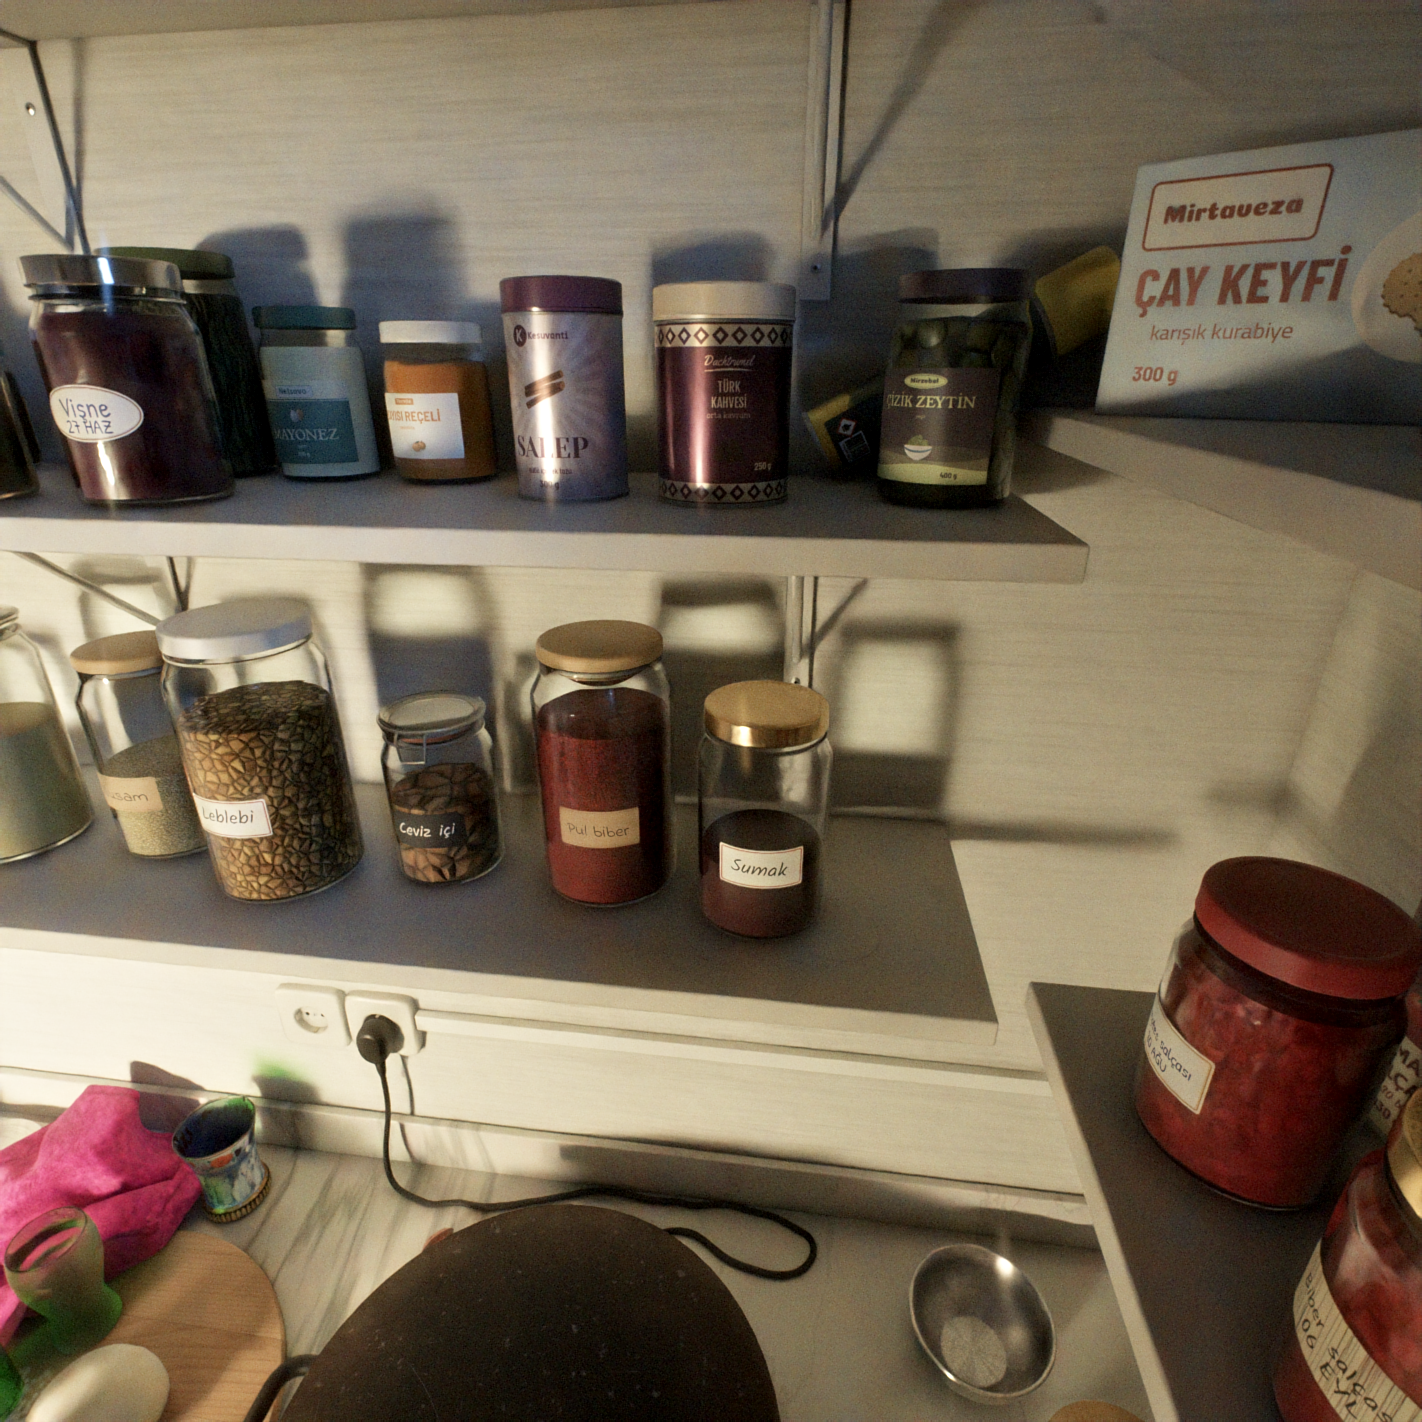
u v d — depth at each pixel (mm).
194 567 726
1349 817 592
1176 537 606
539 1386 658
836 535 405
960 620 653
